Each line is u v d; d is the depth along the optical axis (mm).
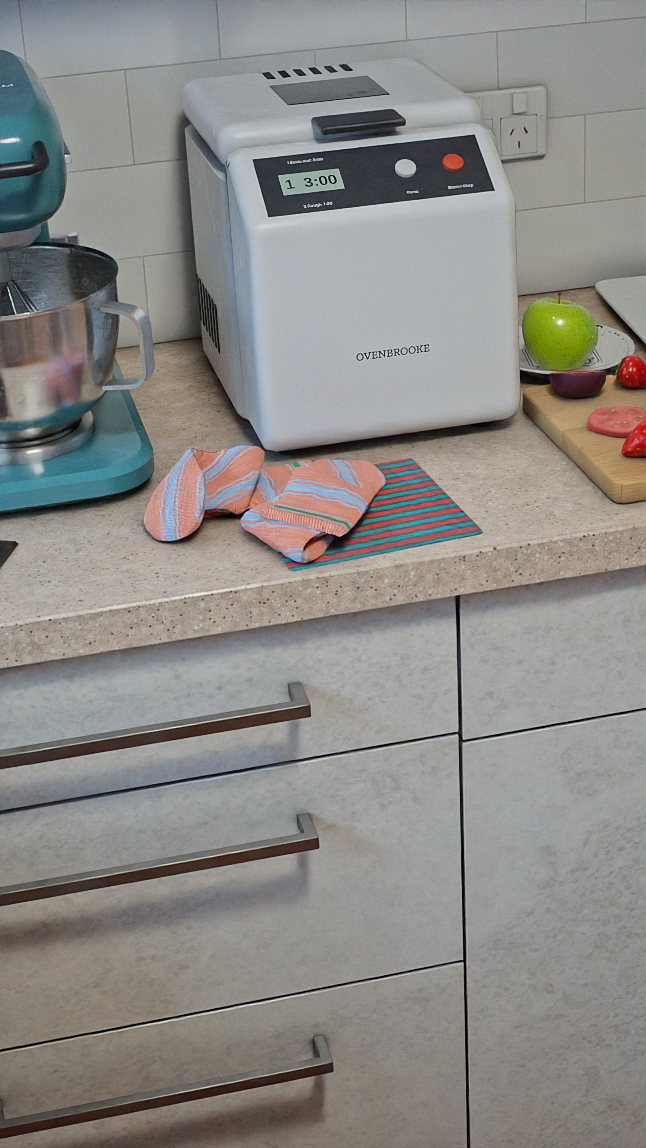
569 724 1743
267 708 1617
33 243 1819
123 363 2052
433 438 1831
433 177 1734
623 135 2120
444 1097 1907
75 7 1922
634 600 1699
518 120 2075
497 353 1786
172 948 1748
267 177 1717
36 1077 1776
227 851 1669
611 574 1682
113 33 1942
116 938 1728
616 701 1743
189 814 1688
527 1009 1882
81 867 1686
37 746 1582
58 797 1649
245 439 1852
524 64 2058
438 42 2025
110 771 1649
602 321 2091
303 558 1599
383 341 1755
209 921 1744
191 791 1678
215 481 1703
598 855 1817
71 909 1703
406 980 1829
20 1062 1764
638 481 1673
